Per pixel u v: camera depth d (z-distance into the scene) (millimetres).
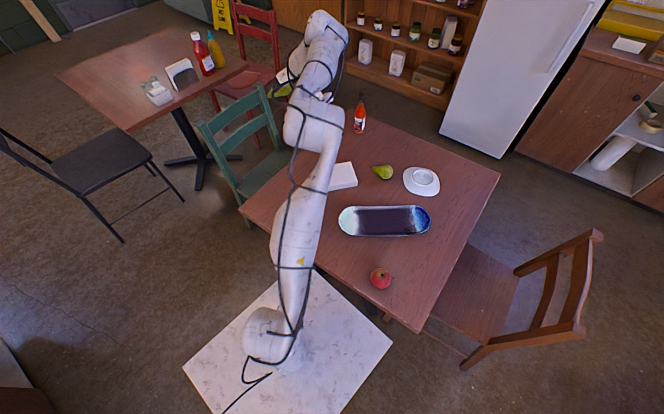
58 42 3294
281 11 3389
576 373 1418
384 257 949
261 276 1695
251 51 3208
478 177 1155
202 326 1532
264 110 1451
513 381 1397
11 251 1777
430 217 1005
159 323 1539
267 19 1897
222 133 2417
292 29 3522
